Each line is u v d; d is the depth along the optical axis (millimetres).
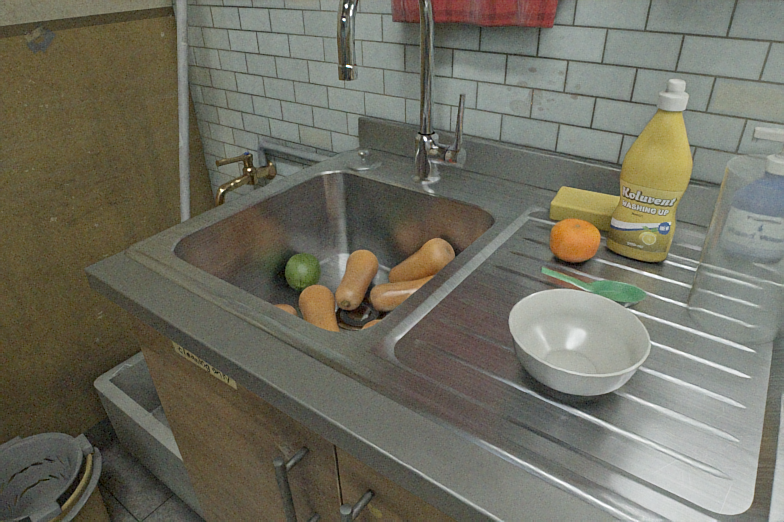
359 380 479
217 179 1454
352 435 429
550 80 785
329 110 1084
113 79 1176
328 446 530
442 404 451
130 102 1224
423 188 860
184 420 784
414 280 841
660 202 608
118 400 1275
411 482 405
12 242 1101
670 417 440
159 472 1306
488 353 516
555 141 823
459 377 488
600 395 464
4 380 1168
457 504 380
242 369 501
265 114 1211
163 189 1366
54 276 1196
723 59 643
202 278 633
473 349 522
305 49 1050
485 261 668
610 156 782
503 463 400
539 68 787
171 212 1406
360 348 516
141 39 1201
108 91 1175
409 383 474
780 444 405
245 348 523
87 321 1296
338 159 987
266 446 631
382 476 491
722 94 660
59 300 1222
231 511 853
